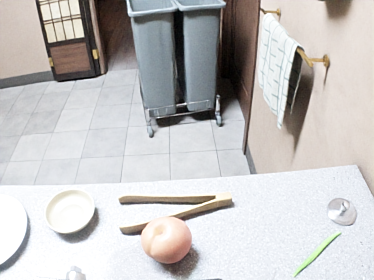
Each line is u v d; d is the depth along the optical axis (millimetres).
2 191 589
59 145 2048
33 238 503
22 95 2622
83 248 492
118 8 4556
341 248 467
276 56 900
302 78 922
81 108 2382
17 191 590
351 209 520
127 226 505
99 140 2074
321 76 782
